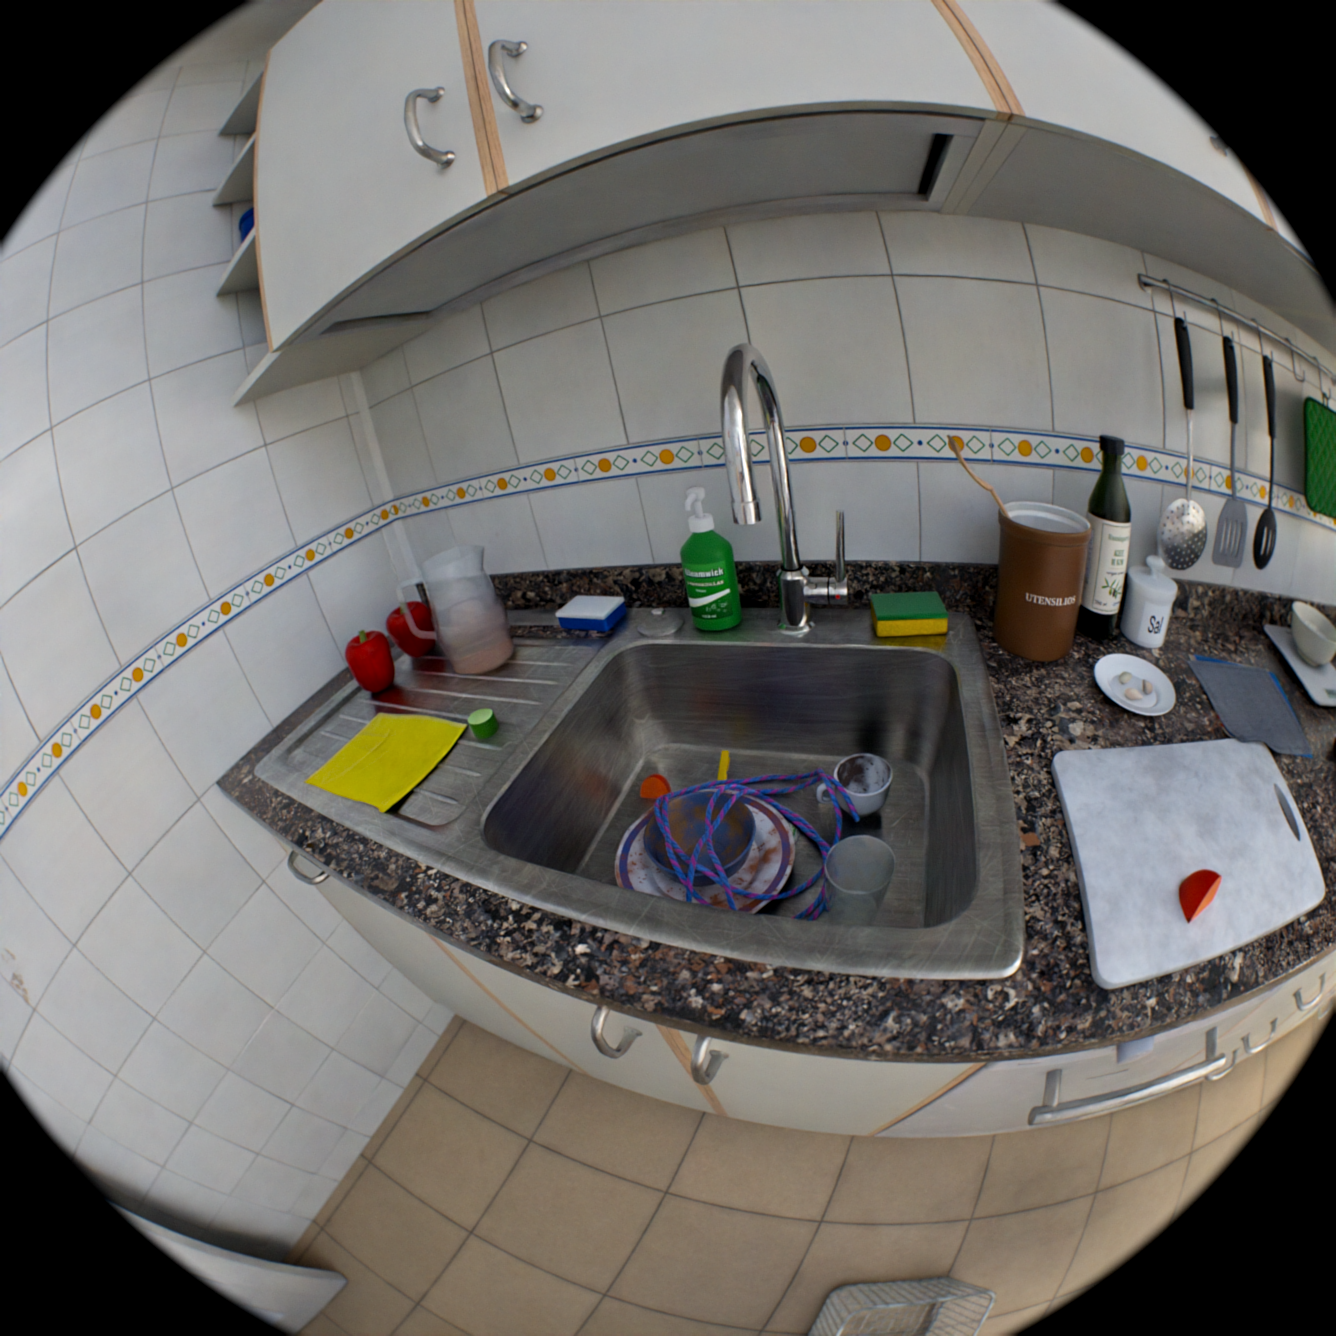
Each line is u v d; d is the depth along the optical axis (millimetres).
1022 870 294
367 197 298
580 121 225
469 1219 532
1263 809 183
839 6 93
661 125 216
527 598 931
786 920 324
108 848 391
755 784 682
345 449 827
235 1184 290
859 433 589
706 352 605
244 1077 484
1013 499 543
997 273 391
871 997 256
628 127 222
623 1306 328
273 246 351
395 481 919
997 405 490
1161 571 468
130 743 461
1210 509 376
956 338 468
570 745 615
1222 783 238
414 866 430
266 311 409
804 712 676
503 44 158
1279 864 132
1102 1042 156
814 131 216
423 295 535
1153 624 427
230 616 642
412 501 928
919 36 91
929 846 515
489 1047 986
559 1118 805
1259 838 168
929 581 642
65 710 348
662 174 322
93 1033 218
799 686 662
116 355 331
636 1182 643
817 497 660
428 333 717
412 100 195
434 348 730
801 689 662
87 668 391
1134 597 448
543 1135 763
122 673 452
